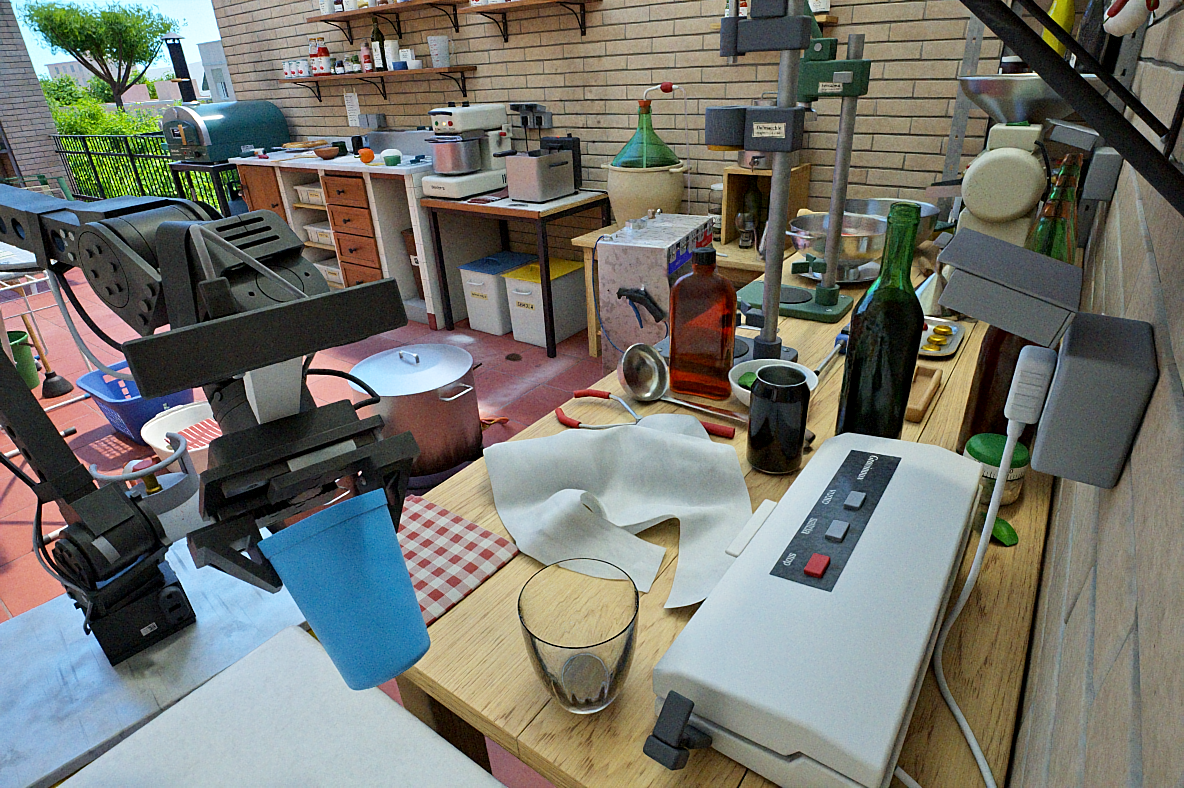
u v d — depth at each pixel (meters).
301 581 0.344
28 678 0.711
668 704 0.402
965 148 2.334
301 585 0.344
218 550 0.348
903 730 0.410
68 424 2.849
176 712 0.530
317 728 0.513
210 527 0.367
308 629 0.788
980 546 0.483
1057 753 0.320
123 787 0.471
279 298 0.356
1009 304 0.366
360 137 3.852
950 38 2.226
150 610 0.740
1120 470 0.367
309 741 0.503
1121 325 0.394
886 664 0.423
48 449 0.658
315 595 0.343
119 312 0.397
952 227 1.666
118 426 2.684
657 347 1.056
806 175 2.655
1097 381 0.355
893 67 2.365
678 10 2.749
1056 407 0.373
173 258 0.342
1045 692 0.402
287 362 0.335
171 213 0.403
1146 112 0.519
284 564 0.345
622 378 0.899
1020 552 0.614
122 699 0.683
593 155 3.300
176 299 0.351
